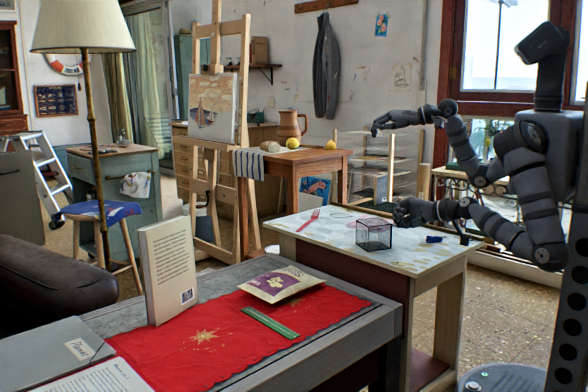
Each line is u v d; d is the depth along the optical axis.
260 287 1.263
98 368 0.979
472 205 1.245
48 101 6.114
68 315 1.302
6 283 1.438
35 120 6.061
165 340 1.091
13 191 3.133
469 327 2.314
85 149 2.991
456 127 1.494
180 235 1.200
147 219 3.074
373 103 3.454
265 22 4.163
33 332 1.115
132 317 1.202
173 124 4.392
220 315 1.200
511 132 1.122
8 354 1.019
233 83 2.548
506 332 2.260
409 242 1.445
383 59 3.328
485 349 2.123
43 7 1.828
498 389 1.495
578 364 1.245
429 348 2.140
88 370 0.972
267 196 4.206
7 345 1.056
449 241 1.451
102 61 6.380
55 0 1.801
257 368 0.981
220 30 2.665
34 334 1.106
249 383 0.933
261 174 2.157
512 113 2.738
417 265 1.268
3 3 5.549
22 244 1.626
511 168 1.119
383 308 1.227
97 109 6.570
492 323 2.347
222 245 3.504
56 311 1.298
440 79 3.023
